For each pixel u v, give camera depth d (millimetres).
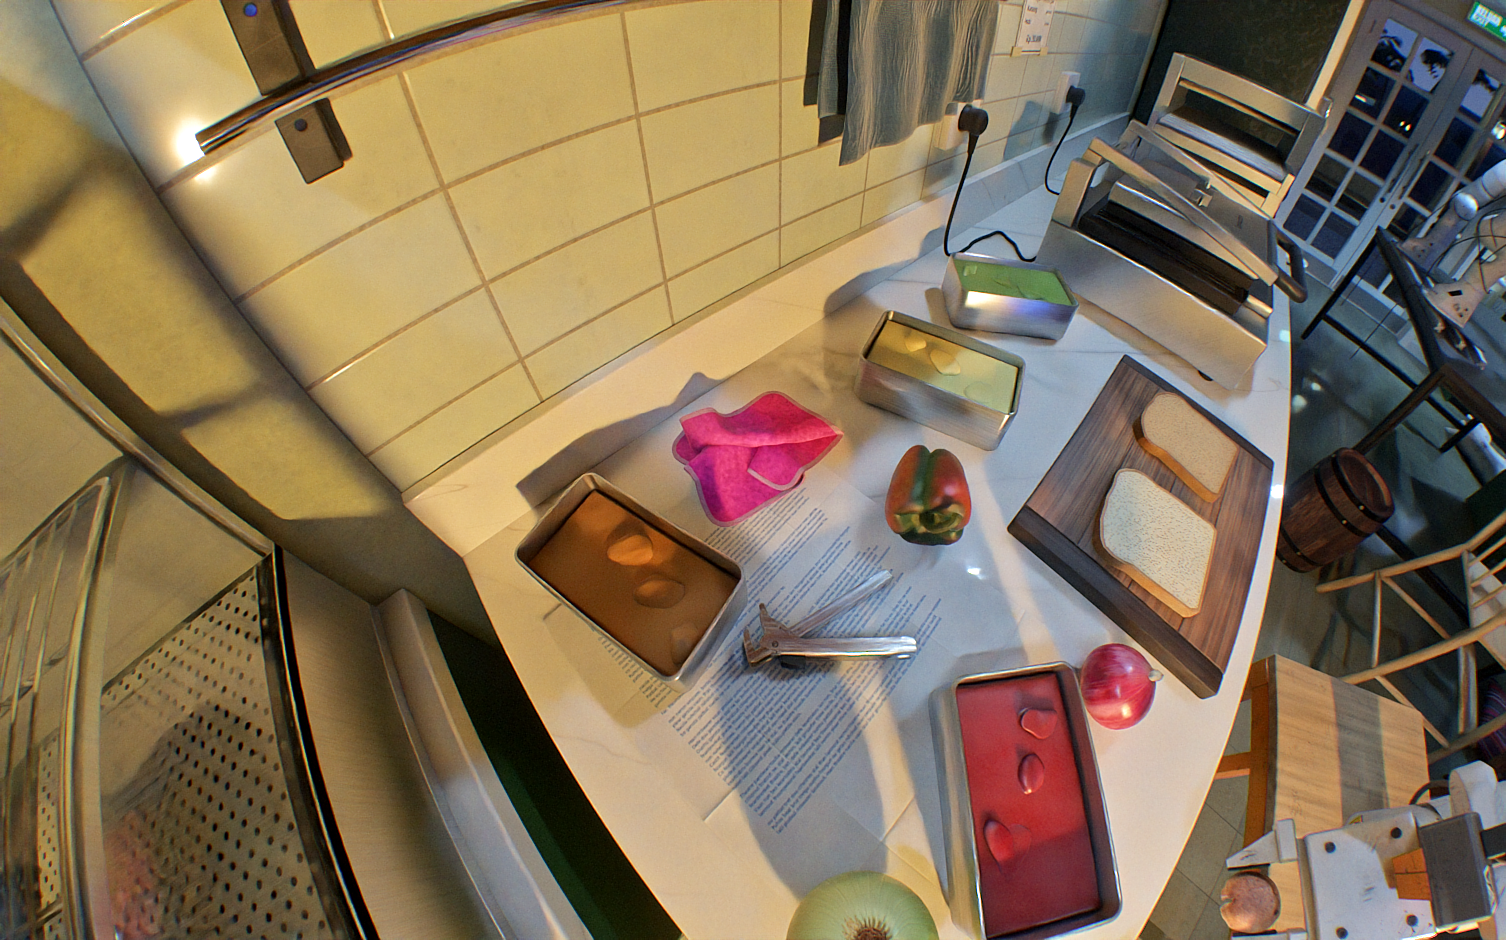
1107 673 277
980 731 271
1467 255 1353
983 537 413
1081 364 558
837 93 367
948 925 222
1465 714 464
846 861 257
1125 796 258
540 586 395
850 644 337
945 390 448
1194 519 368
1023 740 264
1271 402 505
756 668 349
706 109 344
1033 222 816
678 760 305
